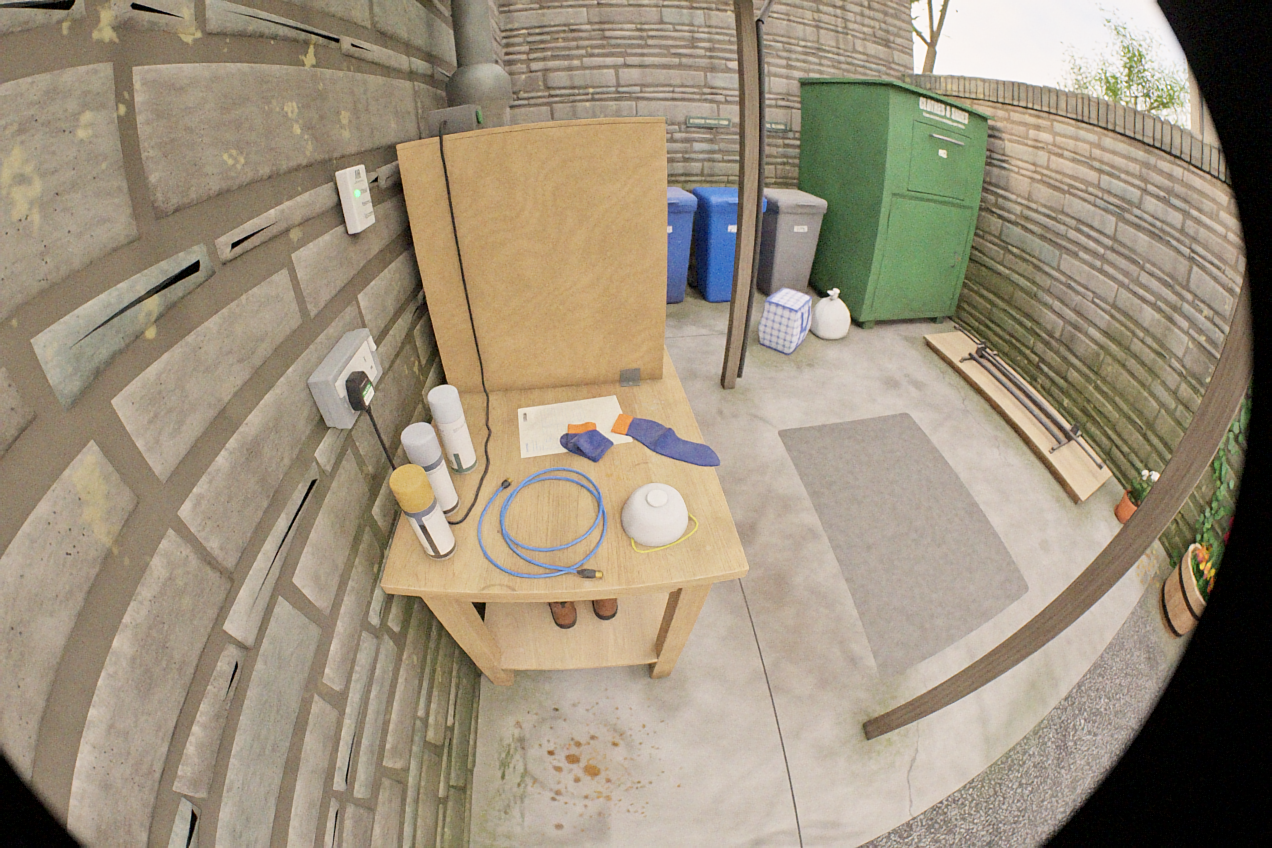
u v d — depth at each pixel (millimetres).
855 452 1720
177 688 173
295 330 499
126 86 175
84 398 175
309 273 526
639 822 620
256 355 409
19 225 101
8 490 87
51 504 123
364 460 662
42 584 91
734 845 495
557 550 664
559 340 1003
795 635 1060
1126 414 845
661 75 2827
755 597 1223
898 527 1306
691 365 2516
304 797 240
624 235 871
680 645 854
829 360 2411
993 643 705
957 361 2086
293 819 201
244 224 385
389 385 789
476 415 999
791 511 1516
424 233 859
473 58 1048
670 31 2624
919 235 2258
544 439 908
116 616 151
